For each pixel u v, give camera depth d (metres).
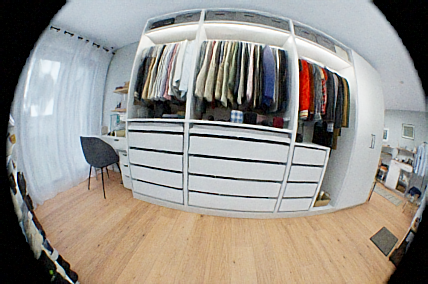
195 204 1.289
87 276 0.224
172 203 1.309
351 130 1.044
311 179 1.145
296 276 0.517
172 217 1.180
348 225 0.869
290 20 0.792
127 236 0.772
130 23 0.926
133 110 1.233
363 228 0.699
